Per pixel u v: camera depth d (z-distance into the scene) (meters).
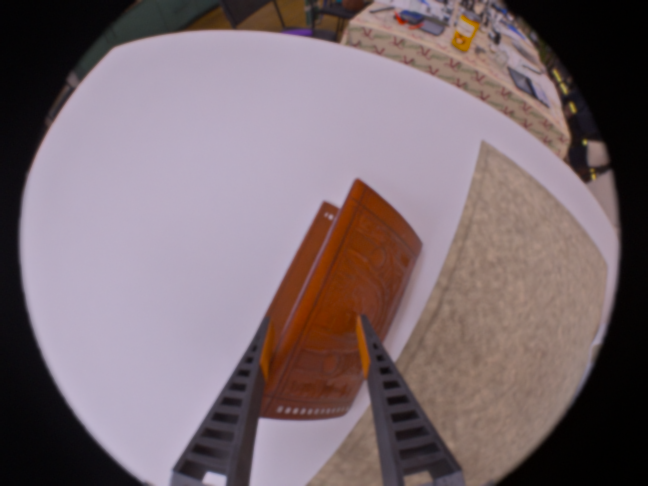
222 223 0.212
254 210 0.215
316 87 0.256
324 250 0.135
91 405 0.154
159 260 0.204
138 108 0.266
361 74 0.262
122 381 0.170
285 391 0.119
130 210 0.220
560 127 0.420
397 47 0.531
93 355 0.175
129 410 0.161
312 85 0.257
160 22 1.408
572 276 0.183
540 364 0.161
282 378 0.118
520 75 0.469
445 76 0.544
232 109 0.250
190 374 0.176
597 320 0.161
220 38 0.306
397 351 0.180
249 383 0.093
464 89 0.547
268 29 1.640
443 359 0.172
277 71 0.267
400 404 0.089
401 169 0.223
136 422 0.157
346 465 0.149
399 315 0.188
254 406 0.088
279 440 0.161
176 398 0.169
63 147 0.269
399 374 0.095
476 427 0.151
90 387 0.163
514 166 0.221
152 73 0.292
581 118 0.615
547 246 0.194
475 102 0.252
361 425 0.160
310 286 0.129
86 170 0.242
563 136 0.426
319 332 0.130
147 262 0.204
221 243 0.207
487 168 0.219
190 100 0.260
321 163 0.226
